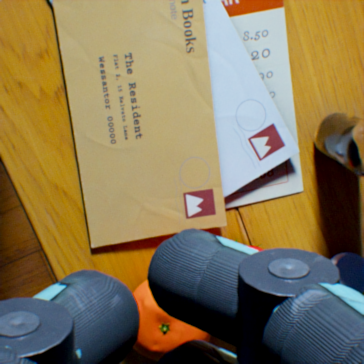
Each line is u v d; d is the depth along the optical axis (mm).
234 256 184
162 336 644
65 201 648
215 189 664
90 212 651
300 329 162
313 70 668
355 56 673
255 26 647
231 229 685
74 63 619
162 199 659
